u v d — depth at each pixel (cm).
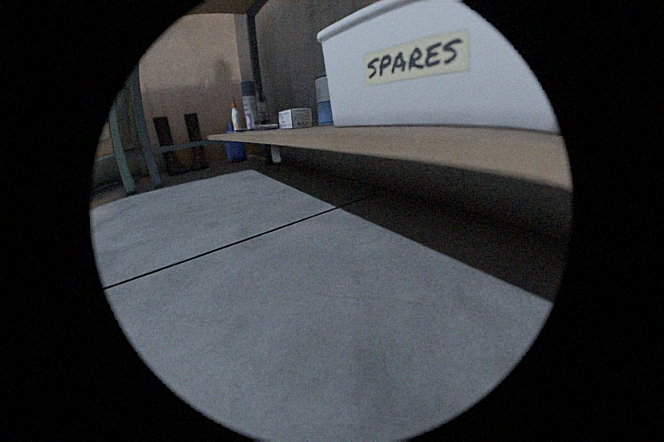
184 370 18.1
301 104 94.2
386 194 62.5
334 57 26.5
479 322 21.4
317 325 23.4
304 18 75.2
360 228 44.0
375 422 14.1
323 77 50.0
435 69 17.9
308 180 83.8
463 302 24.4
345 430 13.7
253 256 37.0
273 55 102.9
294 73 91.8
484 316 22.1
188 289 29.5
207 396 15.9
